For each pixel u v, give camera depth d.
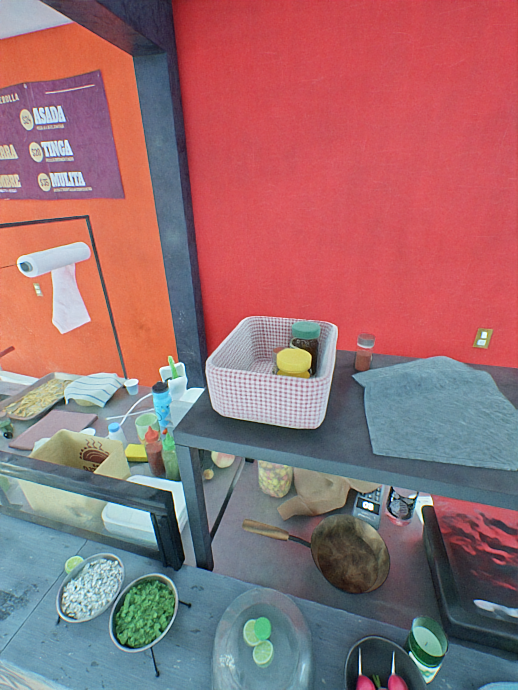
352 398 0.675
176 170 1.790
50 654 0.619
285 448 0.545
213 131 1.745
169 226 1.947
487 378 0.714
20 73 1.970
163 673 0.593
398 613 0.726
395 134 1.489
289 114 1.594
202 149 1.805
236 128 1.701
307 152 1.639
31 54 1.896
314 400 0.533
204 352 2.381
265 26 1.476
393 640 0.632
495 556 0.688
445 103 1.385
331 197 1.692
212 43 1.573
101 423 1.344
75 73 1.858
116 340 1.484
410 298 1.779
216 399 0.591
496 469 0.499
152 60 1.586
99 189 2.127
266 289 2.046
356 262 1.792
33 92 1.990
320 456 0.528
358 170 1.599
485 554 0.691
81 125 1.978
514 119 1.336
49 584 0.731
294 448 0.545
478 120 1.374
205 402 0.668
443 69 1.342
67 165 2.130
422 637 0.570
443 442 0.548
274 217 1.835
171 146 1.741
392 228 1.660
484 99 1.340
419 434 0.566
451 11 1.264
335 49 1.429
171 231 1.958
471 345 1.779
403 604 0.742
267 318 0.784
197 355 2.328
